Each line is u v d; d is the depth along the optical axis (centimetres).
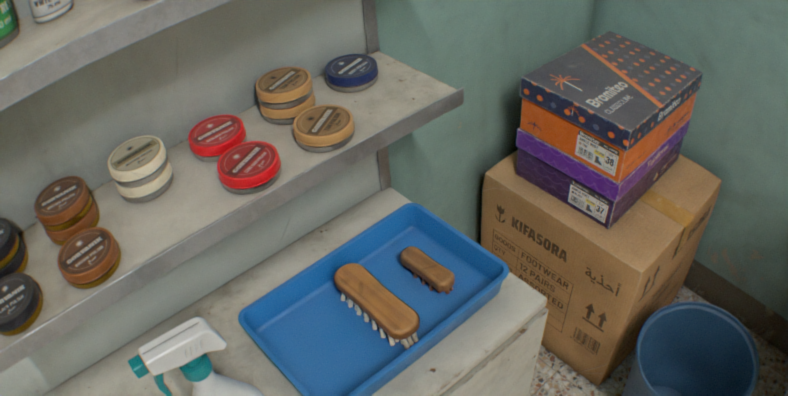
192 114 72.9
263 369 79.1
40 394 73.7
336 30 82.3
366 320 84.1
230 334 84.0
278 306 85.0
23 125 56.6
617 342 116.0
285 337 82.8
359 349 80.7
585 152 104.7
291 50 78.8
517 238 126.4
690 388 119.8
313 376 77.6
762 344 130.0
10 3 44.8
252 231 90.2
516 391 97.6
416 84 80.4
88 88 60.8
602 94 102.4
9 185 58.3
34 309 50.8
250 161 65.4
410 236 97.2
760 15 96.8
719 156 121.8
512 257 131.2
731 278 133.4
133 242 59.7
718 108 116.3
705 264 139.1
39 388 73.2
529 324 85.0
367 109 76.3
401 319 79.0
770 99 103.9
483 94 117.6
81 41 41.0
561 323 128.0
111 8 47.3
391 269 91.9
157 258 56.9
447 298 86.8
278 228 93.8
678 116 109.7
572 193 112.8
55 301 53.3
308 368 78.6
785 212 112.1
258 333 83.4
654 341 114.3
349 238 98.2
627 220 111.2
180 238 59.8
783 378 120.9
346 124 69.7
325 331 83.4
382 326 79.2
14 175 58.3
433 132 112.6
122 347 82.1
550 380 131.2
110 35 42.6
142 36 44.8
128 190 63.2
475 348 80.1
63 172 63.2
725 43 107.1
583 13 129.1
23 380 70.5
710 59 112.1
